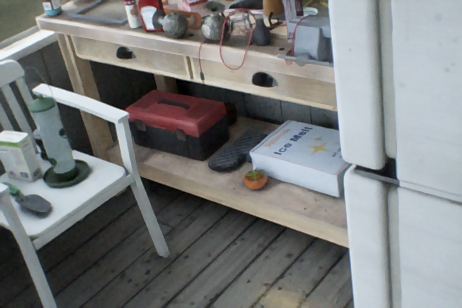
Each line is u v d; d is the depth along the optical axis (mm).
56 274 2642
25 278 2652
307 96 2015
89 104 2419
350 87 809
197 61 2243
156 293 2458
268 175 2545
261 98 2941
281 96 2083
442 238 840
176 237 2723
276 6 2149
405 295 935
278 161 2460
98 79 2982
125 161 2410
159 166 2743
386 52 766
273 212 2422
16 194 2383
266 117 2983
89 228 2872
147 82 3226
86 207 2282
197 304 2375
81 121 2960
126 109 2840
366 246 934
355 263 967
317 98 1994
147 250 2681
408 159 810
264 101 2939
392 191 874
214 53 2089
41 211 2225
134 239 2756
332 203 2348
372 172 866
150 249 2683
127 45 2437
